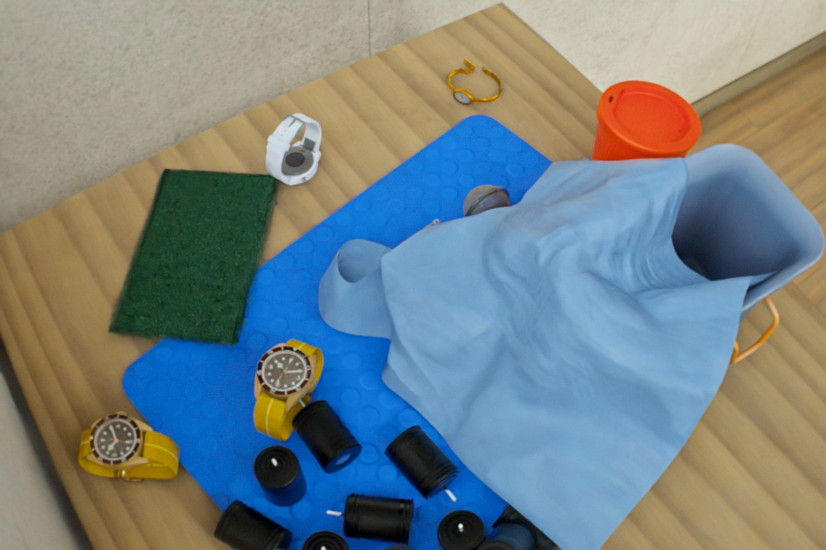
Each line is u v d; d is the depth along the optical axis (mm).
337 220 778
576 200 625
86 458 626
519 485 589
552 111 867
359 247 725
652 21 1376
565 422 596
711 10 1469
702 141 1749
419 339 647
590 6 1236
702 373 538
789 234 631
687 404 538
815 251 601
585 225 594
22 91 764
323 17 942
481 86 885
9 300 728
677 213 659
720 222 703
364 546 610
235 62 915
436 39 926
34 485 588
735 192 673
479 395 633
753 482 642
